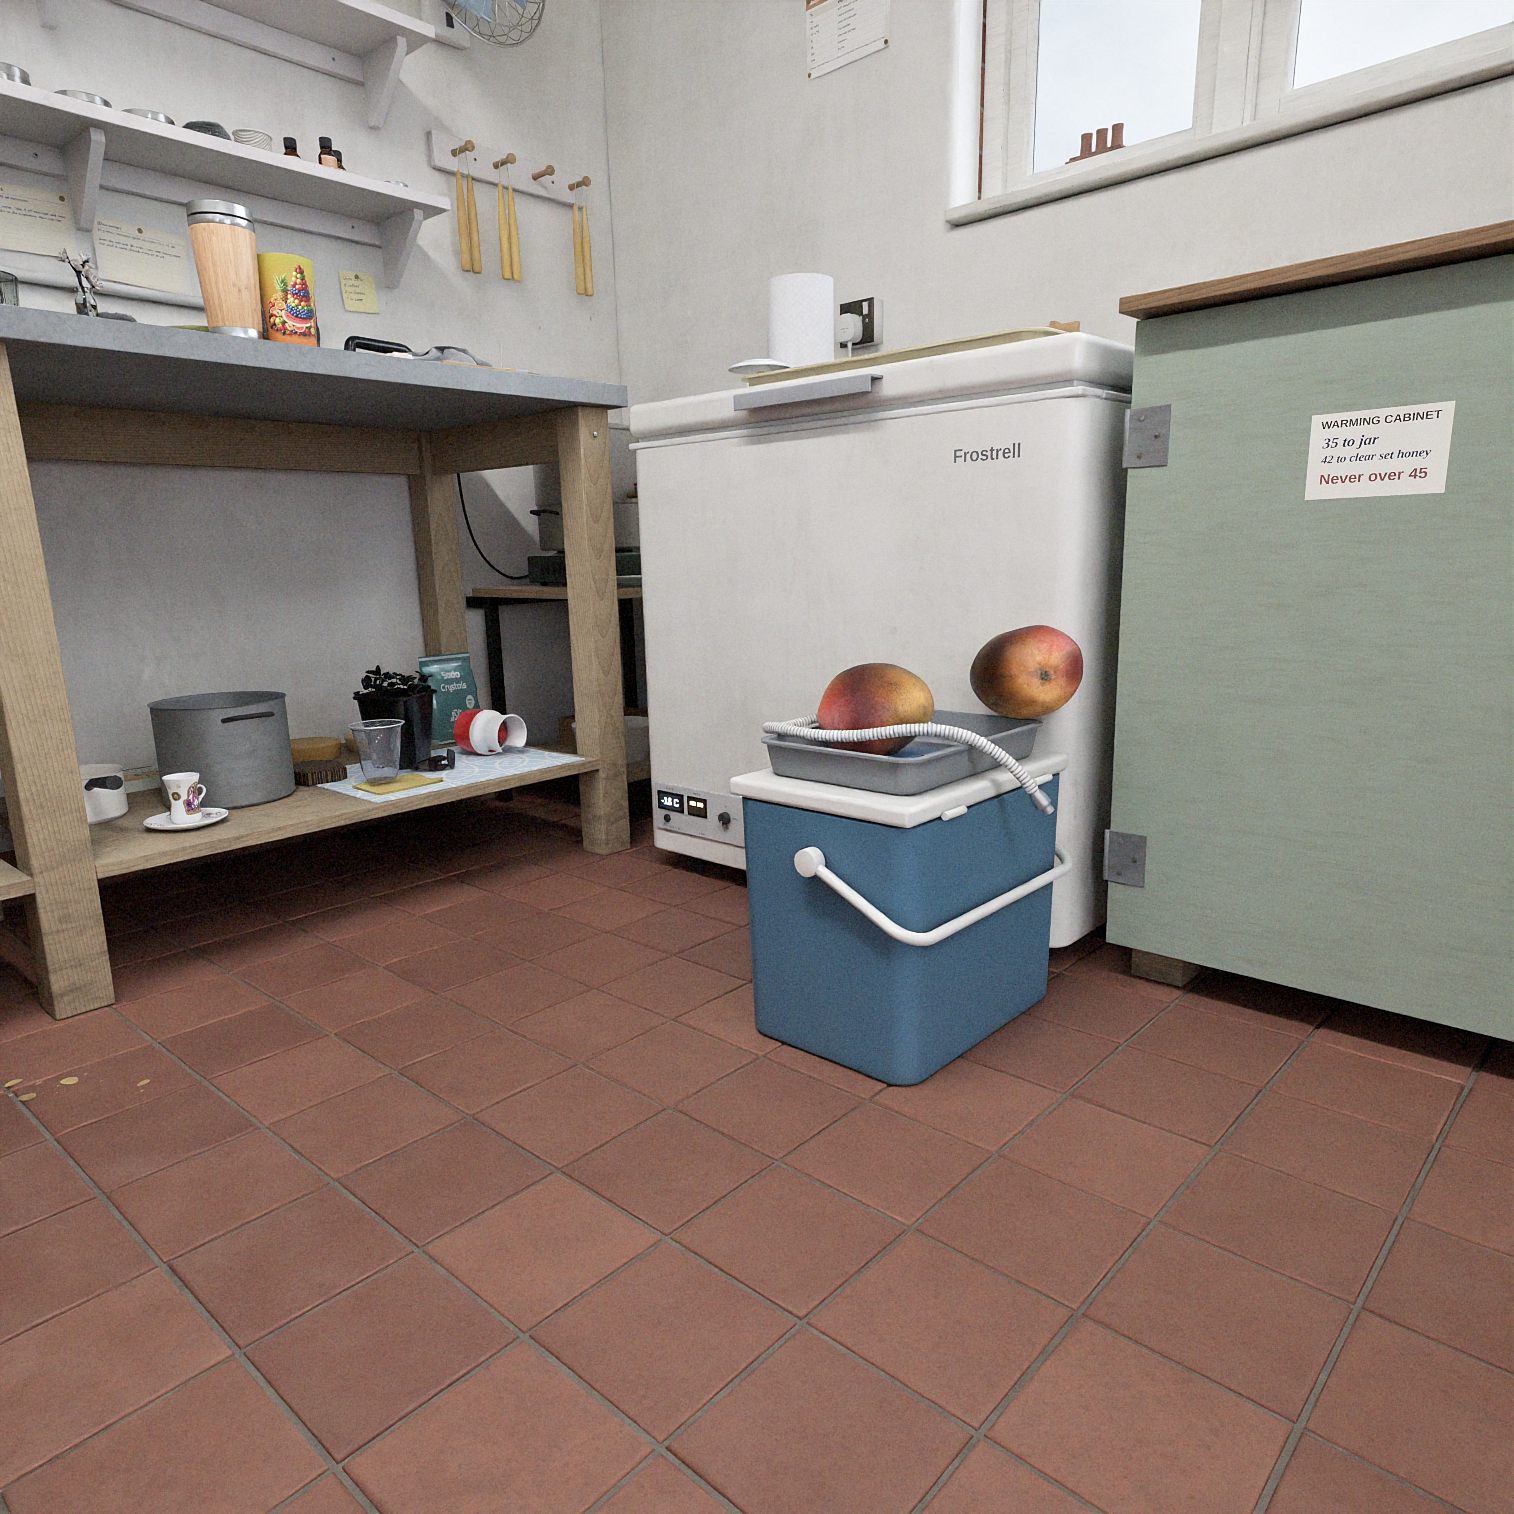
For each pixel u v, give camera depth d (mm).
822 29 2199
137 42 1917
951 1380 783
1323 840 1247
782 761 1258
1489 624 1108
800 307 1929
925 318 2148
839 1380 786
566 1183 1032
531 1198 1010
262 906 1871
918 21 2059
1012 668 1301
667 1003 1426
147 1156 1107
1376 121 1603
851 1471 712
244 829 1607
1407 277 1107
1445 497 1115
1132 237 1856
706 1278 895
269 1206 1014
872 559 1561
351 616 2313
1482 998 1169
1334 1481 702
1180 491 1289
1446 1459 718
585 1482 709
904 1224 962
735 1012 1392
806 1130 1111
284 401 1828
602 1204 998
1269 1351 807
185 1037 1374
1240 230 1743
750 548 1719
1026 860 1313
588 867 2039
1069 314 1950
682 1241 942
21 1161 1109
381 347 2137
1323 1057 1243
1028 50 2056
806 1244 933
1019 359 1353
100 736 1987
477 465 2206
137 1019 1432
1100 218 1887
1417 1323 835
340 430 2185
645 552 1890
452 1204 1006
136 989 1531
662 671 1913
